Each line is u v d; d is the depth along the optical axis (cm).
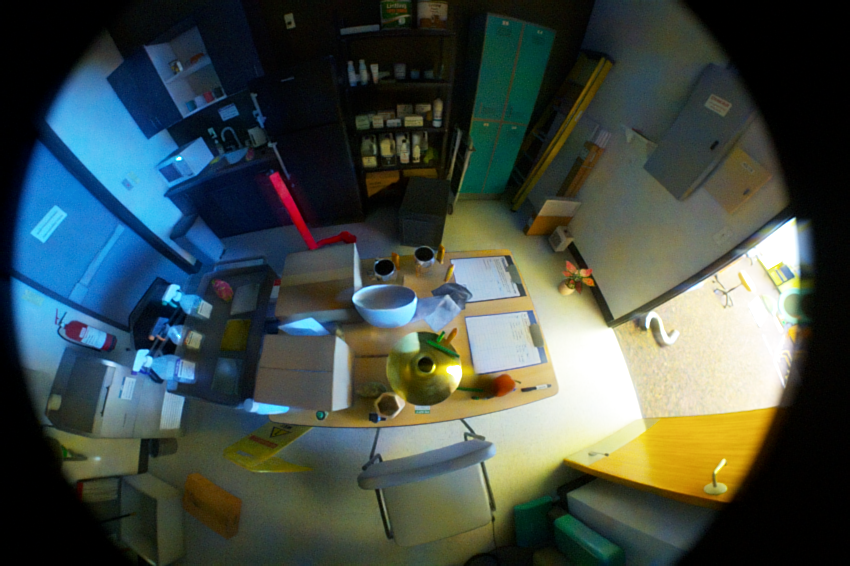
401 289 63.9
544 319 150.4
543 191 206.7
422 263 79.4
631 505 40.2
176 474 77.7
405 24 88.1
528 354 67.0
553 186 189.1
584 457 82.4
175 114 96.7
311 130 120.7
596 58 86.3
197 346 61.9
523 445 102.7
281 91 92.9
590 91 101.4
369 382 62.3
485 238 198.4
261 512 77.0
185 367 53.1
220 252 196.4
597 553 29.1
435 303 76.7
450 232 203.2
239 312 73.1
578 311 151.8
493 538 70.6
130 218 100.3
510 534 70.5
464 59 125.5
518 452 100.7
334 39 104.9
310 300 64.7
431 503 60.7
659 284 91.9
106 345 69.0
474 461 45.8
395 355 61.8
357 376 65.8
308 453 103.9
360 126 149.3
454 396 61.5
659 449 49.8
